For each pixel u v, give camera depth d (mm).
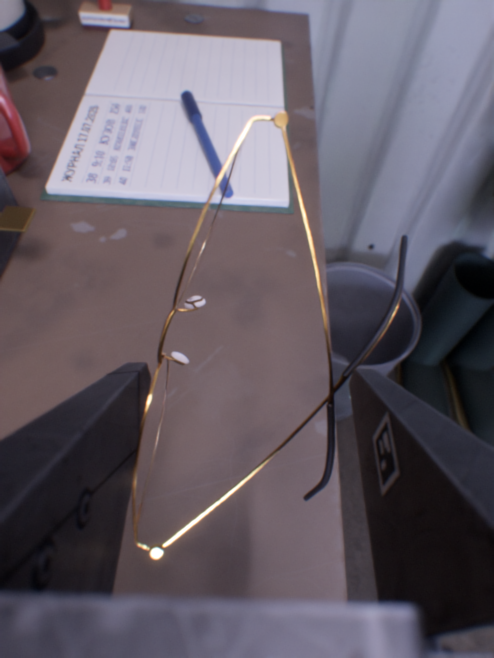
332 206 870
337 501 246
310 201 385
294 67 515
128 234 351
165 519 236
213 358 292
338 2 599
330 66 665
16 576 65
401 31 613
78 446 88
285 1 591
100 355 289
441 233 913
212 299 319
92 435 95
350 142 755
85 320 303
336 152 772
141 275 328
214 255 343
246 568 225
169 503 240
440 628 77
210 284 327
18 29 476
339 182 823
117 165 384
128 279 325
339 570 227
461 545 71
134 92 450
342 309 1042
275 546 231
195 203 372
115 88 452
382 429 112
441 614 77
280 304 320
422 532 86
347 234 945
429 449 86
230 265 338
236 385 282
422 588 86
